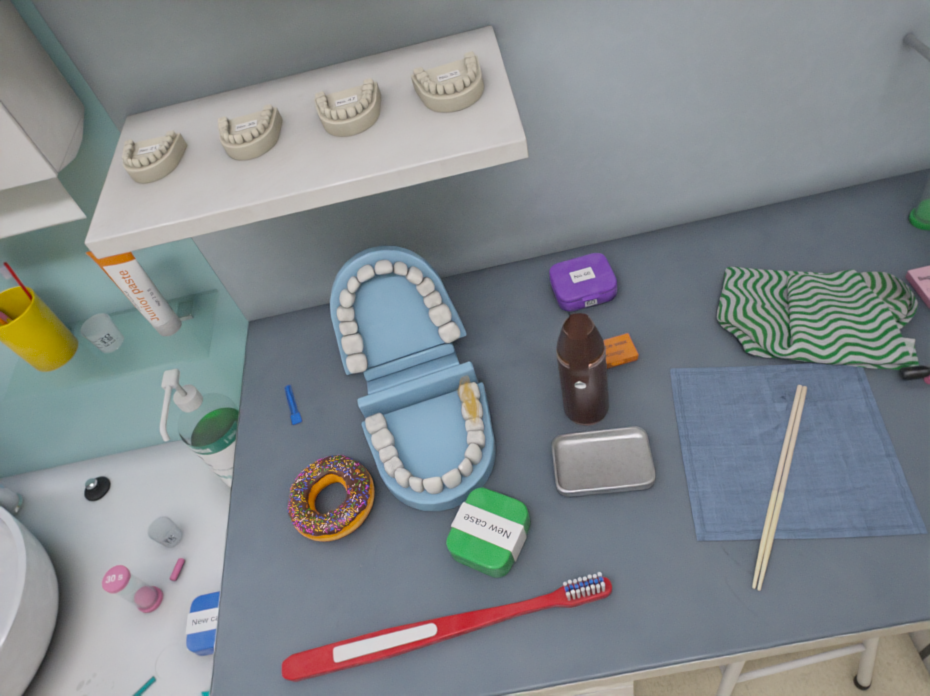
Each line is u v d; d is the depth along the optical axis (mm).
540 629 710
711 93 854
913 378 784
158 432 1256
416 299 861
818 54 830
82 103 769
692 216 1006
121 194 690
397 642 716
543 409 869
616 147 898
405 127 667
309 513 809
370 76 737
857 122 913
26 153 670
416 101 691
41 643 1023
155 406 1198
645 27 779
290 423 931
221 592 803
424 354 892
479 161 633
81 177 840
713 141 909
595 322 936
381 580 773
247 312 1049
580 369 748
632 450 807
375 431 853
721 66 827
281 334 1035
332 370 973
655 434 818
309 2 716
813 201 995
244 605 786
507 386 900
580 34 776
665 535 744
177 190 675
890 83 874
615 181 941
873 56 841
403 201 924
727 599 693
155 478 1241
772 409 808
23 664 988
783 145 928
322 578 788
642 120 872
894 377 805
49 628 1044
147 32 720
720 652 666
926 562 679
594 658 683
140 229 648
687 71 827
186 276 980
